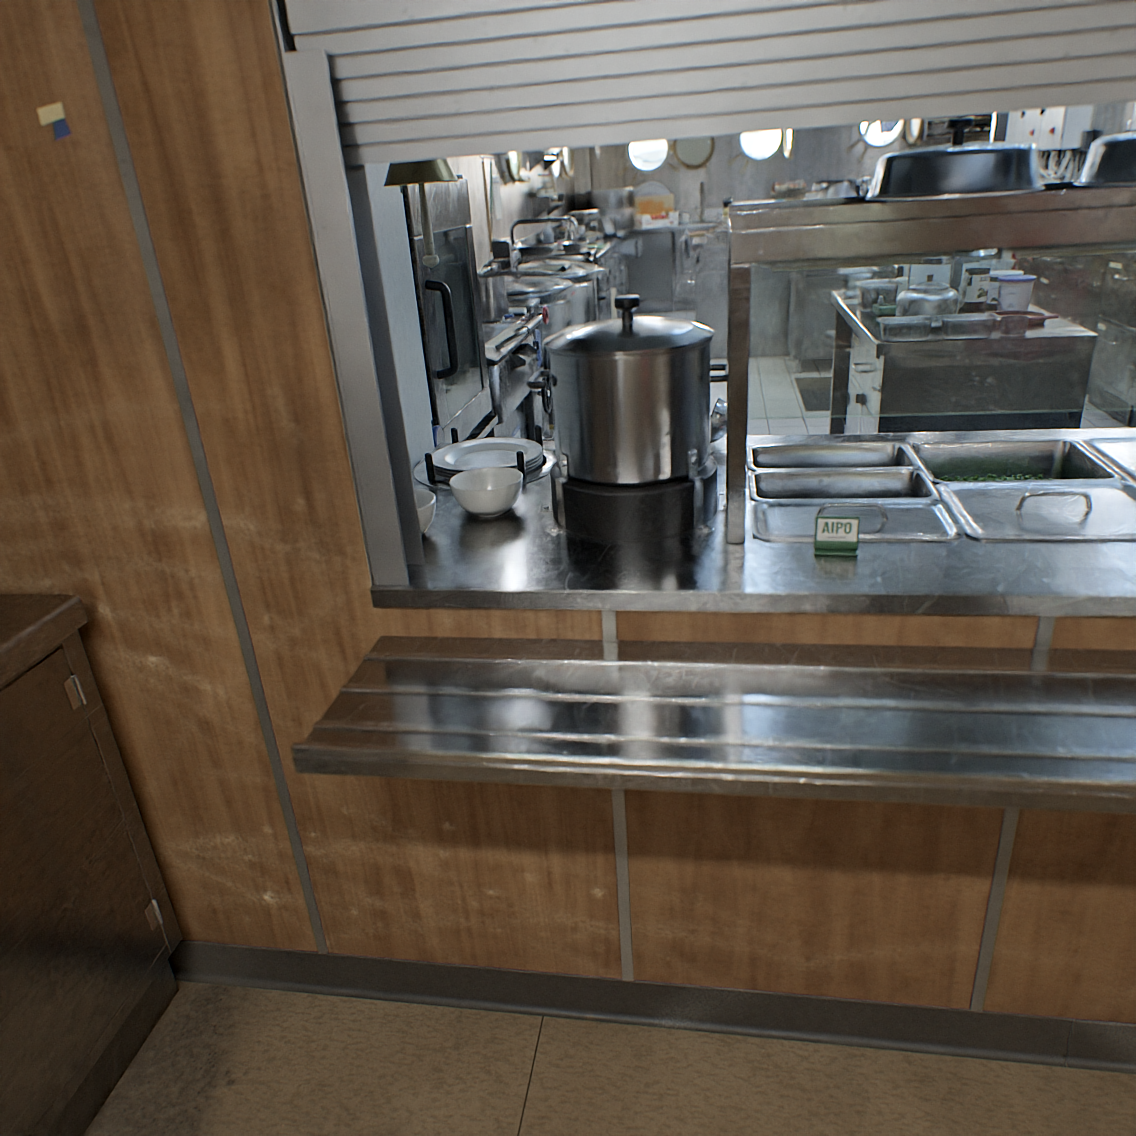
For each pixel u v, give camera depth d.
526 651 1.295
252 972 1.772
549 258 5.168
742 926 1.506
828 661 1.210
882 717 1.081
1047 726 1.042
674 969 1.576
